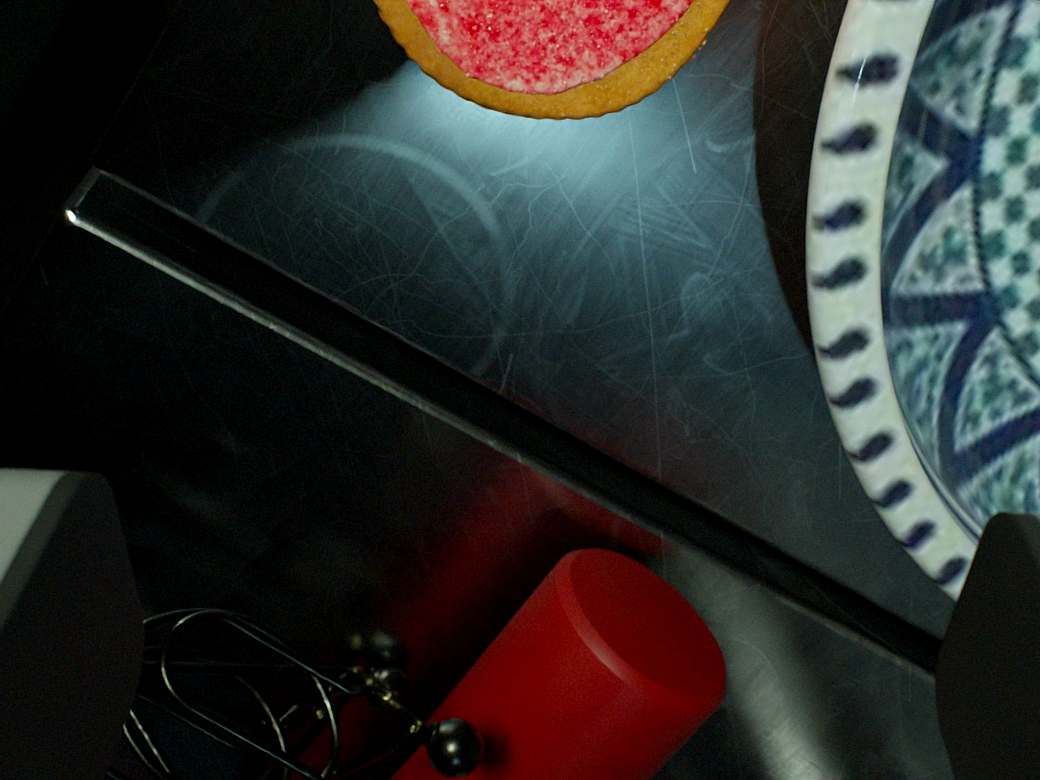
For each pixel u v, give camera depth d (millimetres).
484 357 286
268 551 306
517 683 284
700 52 256
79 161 1128
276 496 298
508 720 284
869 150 208
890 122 206
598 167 266
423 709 339
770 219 277
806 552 326
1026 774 71
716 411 301
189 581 308
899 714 361
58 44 1075
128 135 251
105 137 252
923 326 262
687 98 260
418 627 324
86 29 1071
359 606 318
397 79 251
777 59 258
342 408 288
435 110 255
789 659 345
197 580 308
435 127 257
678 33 242
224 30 243
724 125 264
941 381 269
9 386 276
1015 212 259
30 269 264
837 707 357
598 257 277
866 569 332
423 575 316
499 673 291
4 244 1159
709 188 271
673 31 242
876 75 201
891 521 250
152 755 281
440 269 274
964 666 82
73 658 74
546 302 281
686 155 267
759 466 311
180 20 241
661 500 332
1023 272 266
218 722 258
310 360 281
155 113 249
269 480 296
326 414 289
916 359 262
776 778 369
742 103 262
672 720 274
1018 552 73
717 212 274
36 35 1069
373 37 247
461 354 285
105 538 79
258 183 259
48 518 71
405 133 257
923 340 263
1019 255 264
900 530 251
